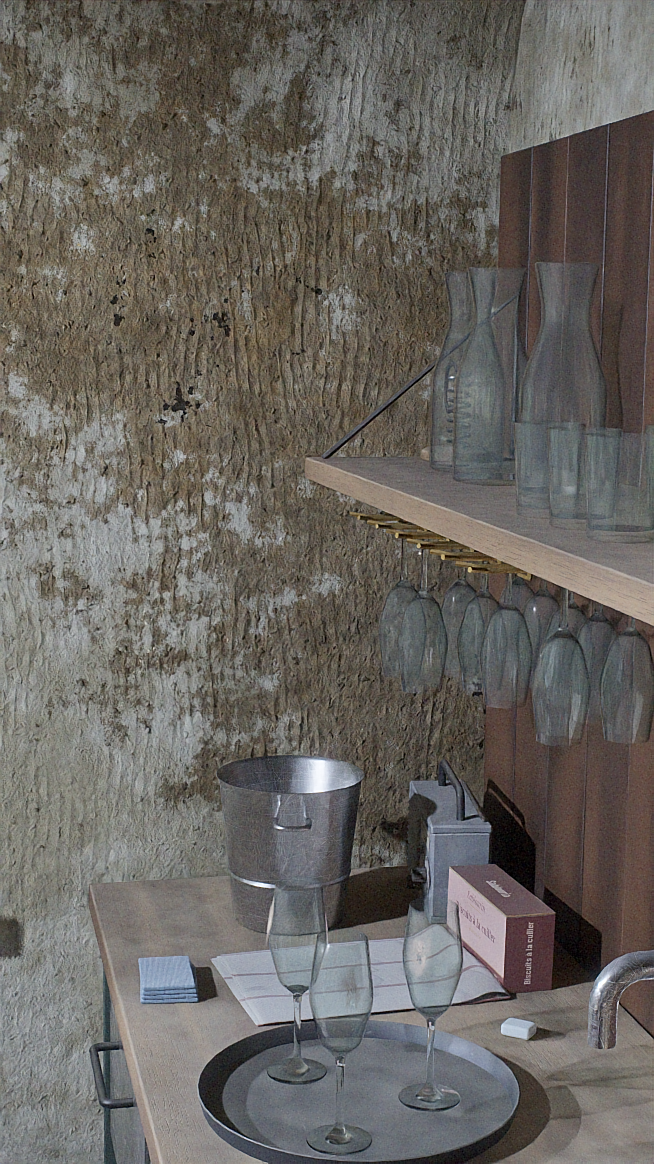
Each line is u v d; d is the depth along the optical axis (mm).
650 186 1967
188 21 2360
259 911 2306
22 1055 2551
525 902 2150
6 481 2428
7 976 2529
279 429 2503
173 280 2436
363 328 2505
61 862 2526
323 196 2462
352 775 2393
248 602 2532
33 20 2321
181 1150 1703
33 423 2425
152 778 2539
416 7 2417
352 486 2131
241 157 2428
